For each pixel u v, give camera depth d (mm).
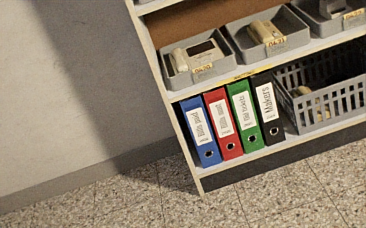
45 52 1669
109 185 1944
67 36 1650
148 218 1693
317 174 1604
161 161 1970
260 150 1648
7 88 1720
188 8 1652
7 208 2002
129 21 1655
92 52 1696
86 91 1776
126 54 1720
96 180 1994
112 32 1667
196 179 1653
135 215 1730
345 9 1522
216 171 1647
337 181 1546
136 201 1798
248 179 1697
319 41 1464
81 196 1942
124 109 1843
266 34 1508
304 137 1630
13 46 1639
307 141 1651
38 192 1982
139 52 1724
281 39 1442
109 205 1831
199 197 1700
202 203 1668
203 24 1693
